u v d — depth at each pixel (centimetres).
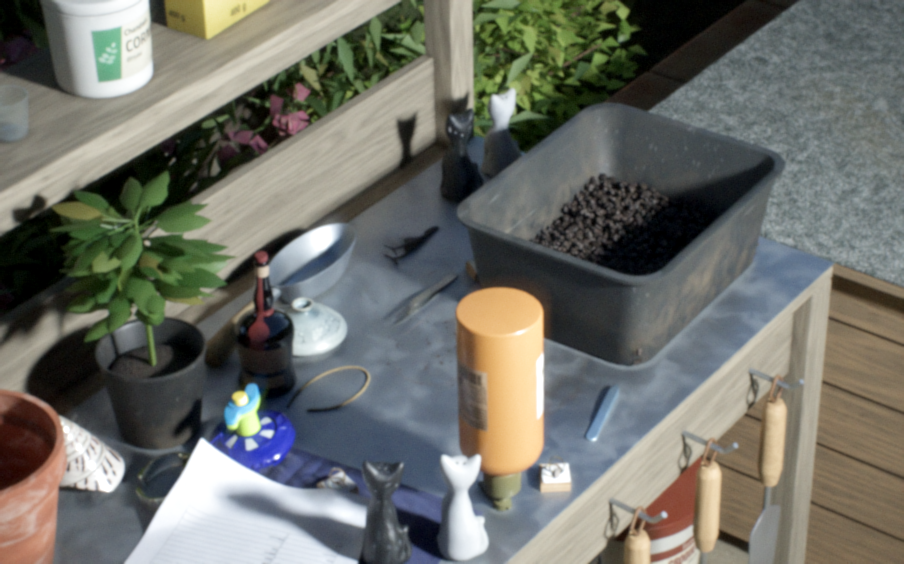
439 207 252.5
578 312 223.7
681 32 470.3
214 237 235.3
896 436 293.4
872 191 294.3
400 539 197.5
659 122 242.9
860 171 298.8
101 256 199.1
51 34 195.8
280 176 241.5
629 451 213.8
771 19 366.4
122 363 214.1
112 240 200.6
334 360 226.9
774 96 317.4
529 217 238.6
